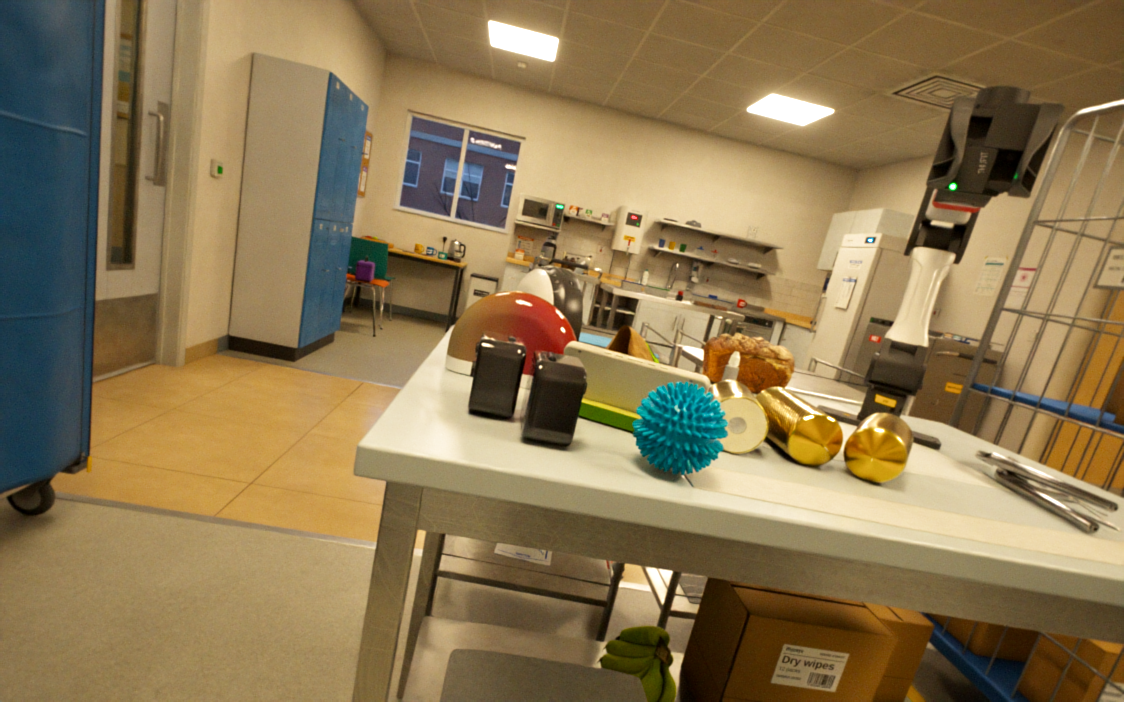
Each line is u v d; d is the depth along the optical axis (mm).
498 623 1689
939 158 712
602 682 960
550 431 556
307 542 1882
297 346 3879
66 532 1673
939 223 5335
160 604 1476
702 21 3880
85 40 1428
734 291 7056
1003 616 594
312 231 3711
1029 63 3491
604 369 688
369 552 1902
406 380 4067
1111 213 3796
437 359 845
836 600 1197
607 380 693
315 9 4227
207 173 3229
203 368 3375
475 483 491
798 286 7088
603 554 550
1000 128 687
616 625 1801
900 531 548
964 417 4357
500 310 760
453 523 533
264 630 1465
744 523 515
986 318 4615
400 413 573
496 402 608
